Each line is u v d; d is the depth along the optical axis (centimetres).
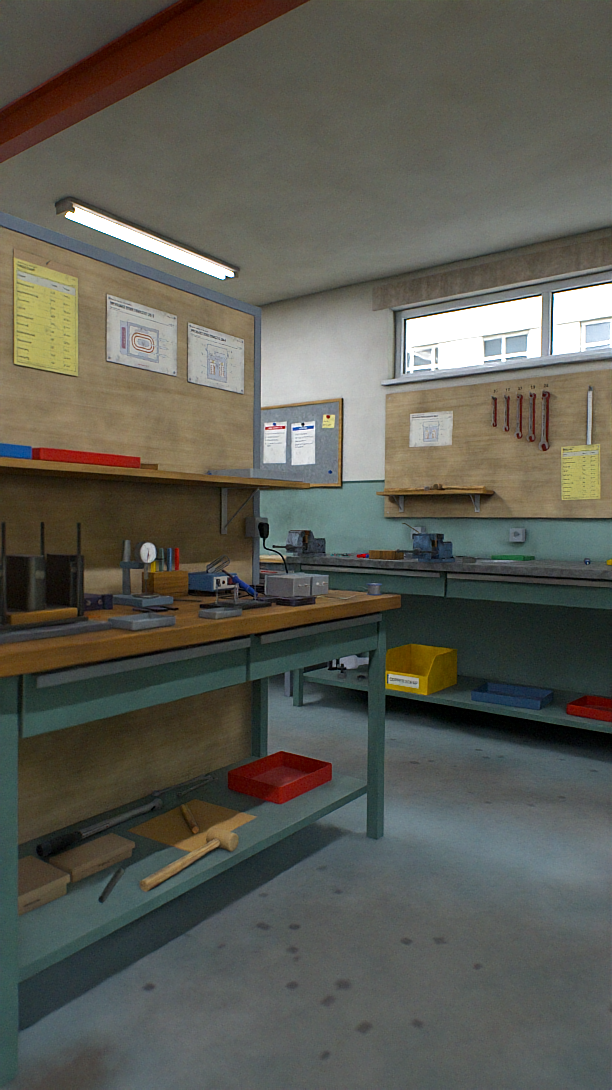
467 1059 149.1
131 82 242.1
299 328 516.2
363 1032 156.7
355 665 469.0
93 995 168.0
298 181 340.9
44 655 141.4
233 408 277.7
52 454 188.2
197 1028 157.4
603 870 231.4
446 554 382.4
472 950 187.3
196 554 263.9
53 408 215.4
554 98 272.6
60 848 201.8
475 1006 165.5
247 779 243.8
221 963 180.7
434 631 456.6
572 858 239.6
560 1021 160.8
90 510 226.7
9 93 272.9
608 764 334.3
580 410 398.7
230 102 277.3
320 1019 160.7
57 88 266.8
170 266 456.4
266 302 529.1
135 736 243.3
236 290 502.4
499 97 272.3
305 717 409.7
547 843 250.7
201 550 265.9
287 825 220.2
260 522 284.0
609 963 182.3
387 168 327.6
